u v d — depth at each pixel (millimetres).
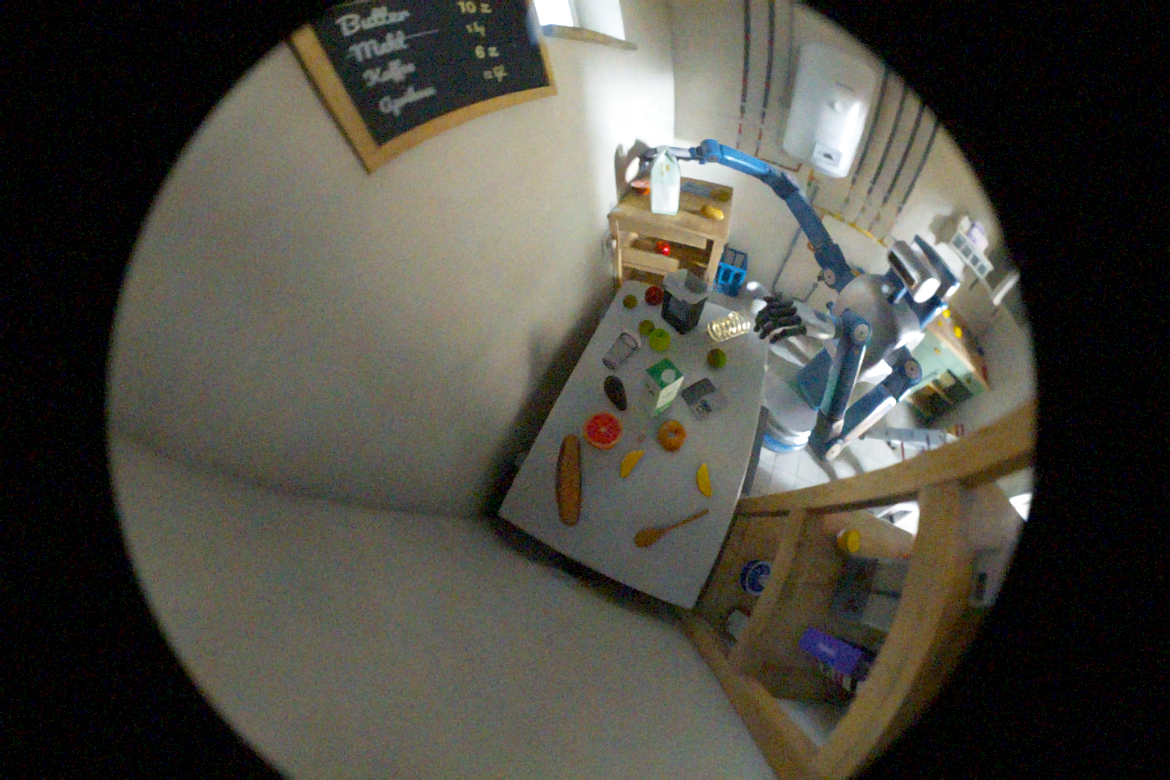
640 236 1113
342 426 317
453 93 189
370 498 401
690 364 801
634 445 734
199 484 87
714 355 726
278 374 199
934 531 70
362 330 301
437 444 546
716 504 623
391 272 305
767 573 478
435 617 240
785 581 290
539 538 678
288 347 203
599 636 376
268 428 198
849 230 927
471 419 632
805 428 1139
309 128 83
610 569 611
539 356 829
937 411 868
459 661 186
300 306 201
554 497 716
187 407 80
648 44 388
